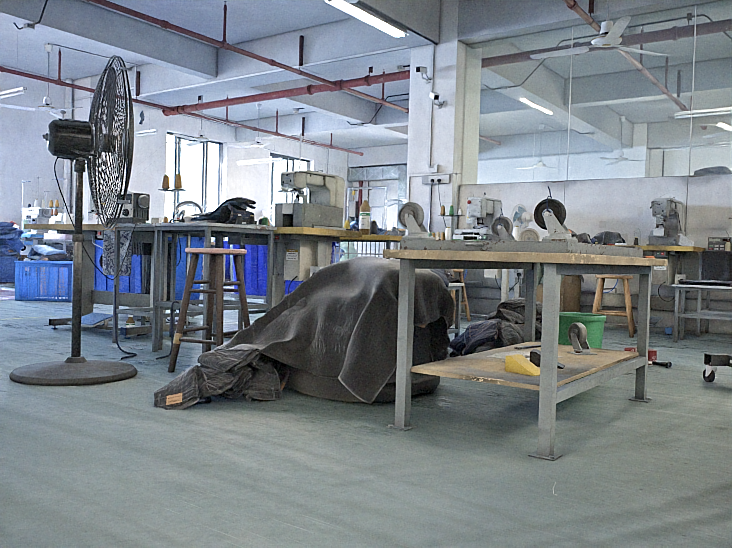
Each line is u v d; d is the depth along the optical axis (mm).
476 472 1909
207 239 3687
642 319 2976
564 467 1980
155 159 13483
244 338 2912
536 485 1813
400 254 2353
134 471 1829
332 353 2766
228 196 15073
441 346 2956
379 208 18194
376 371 2677
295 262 4483
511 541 1446
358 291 2834
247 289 7005
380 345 2698
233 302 4259
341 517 1551
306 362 2808
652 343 5184
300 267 4467
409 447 2140
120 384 2999
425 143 7742
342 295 2860
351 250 8966
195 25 8813
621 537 1485
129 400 2687
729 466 2039
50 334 4643
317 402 2753
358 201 18350
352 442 2178
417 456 2045
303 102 11284
